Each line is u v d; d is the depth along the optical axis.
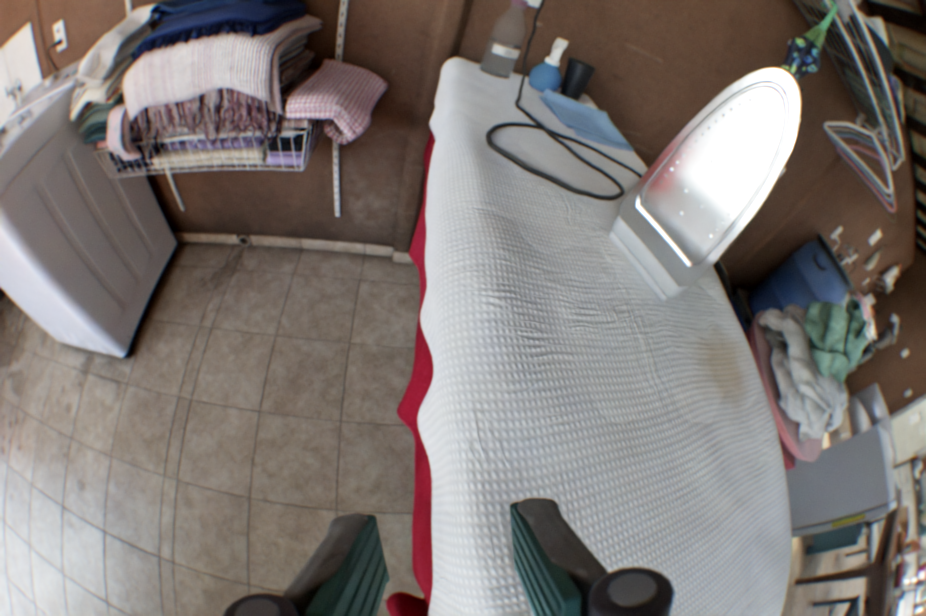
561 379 0.232
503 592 0.141
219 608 0.508
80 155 0.371
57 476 0.403
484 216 0.299
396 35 0.625
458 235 0.285
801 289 1.203
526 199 0.346
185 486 0.681
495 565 0.150
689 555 0.173
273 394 0.953
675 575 0.163
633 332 0.280
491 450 0.191
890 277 1.364
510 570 0.149
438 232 0.304
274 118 0.520
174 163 0.567
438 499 0.222
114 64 0.280
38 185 0.239
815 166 0.827
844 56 0.291
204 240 1.142
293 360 1.036
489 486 0.178
